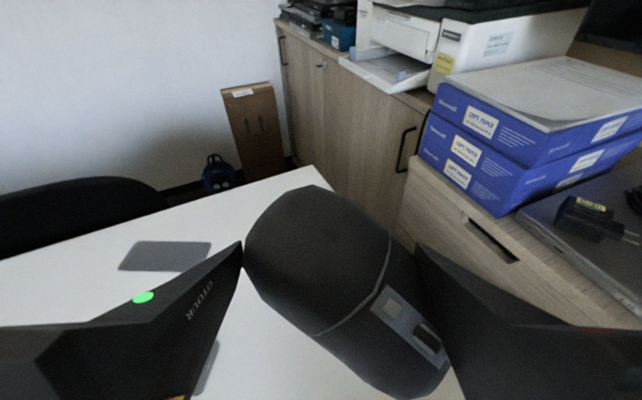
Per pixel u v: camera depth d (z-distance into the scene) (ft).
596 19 1.360
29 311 1.366
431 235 2.039
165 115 4.745
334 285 0.330
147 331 0.227
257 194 1.974
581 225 1.259
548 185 1.488
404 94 2.170
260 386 1.113
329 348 0.361
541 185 1.427
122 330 0.203
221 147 5.550
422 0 1.951
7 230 1.706
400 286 0.351
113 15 3.709
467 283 0.289
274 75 5.110
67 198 1.760
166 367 0.253
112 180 1.822
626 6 1.254
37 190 1.713
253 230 0.392
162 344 0.245
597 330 0.174
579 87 1.456
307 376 1.136
